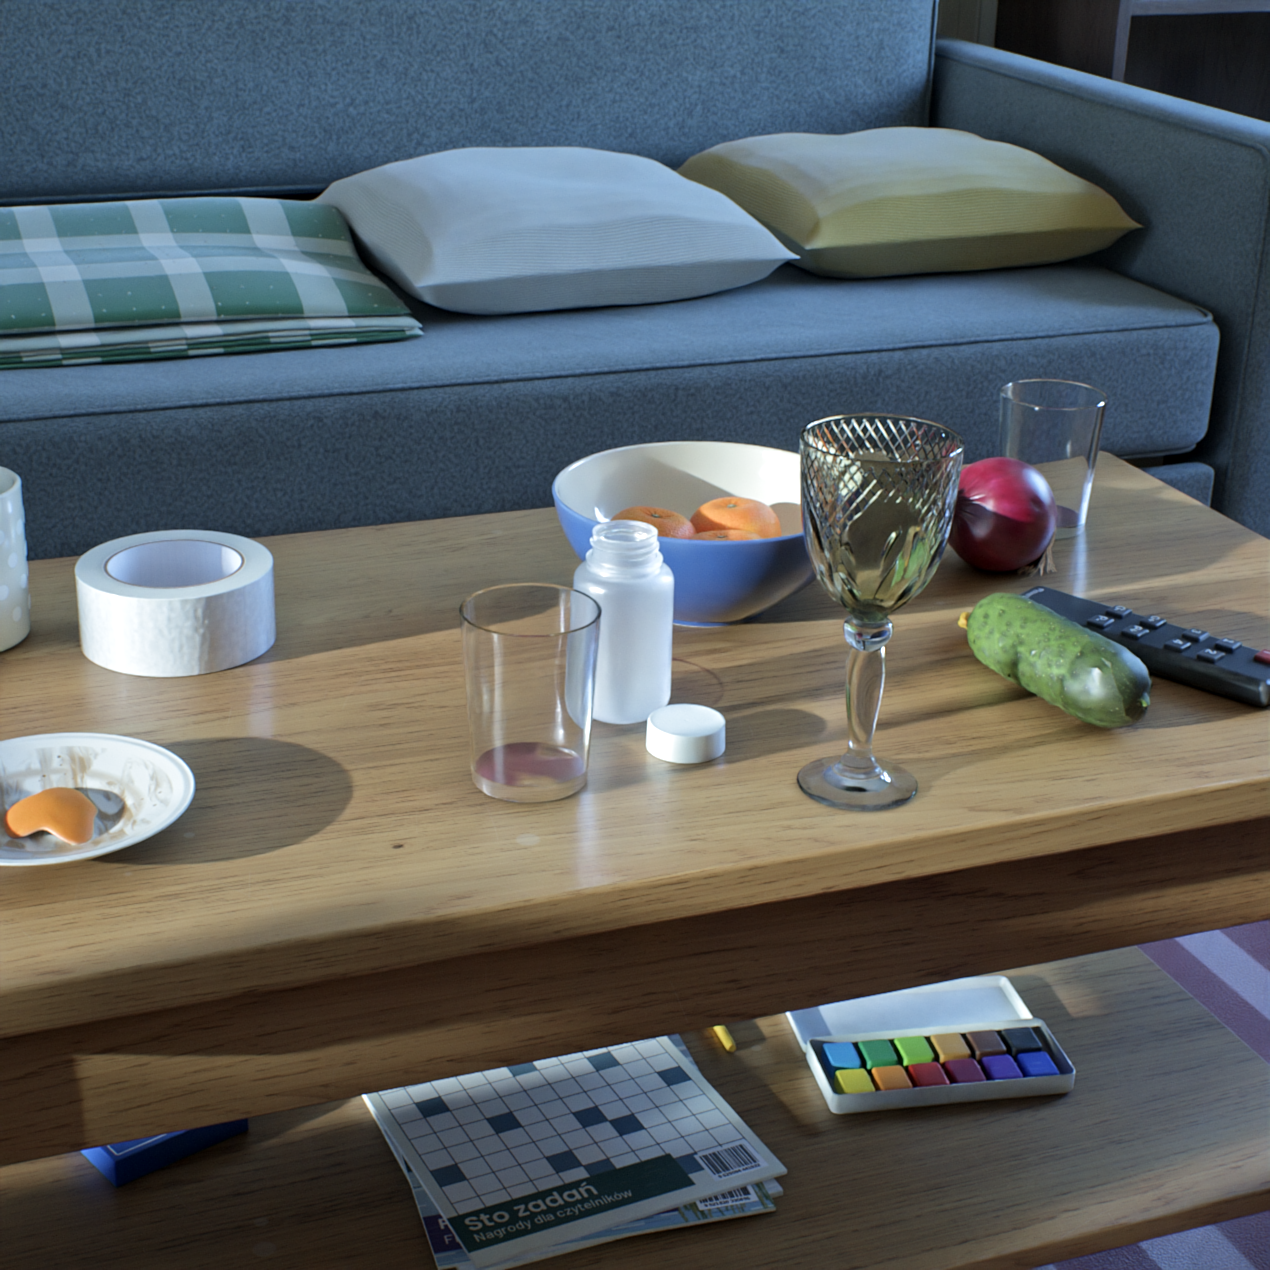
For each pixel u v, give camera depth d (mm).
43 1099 990
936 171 2251
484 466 1942
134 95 2339
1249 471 2258
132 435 1816
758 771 1132
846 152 2323
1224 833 1193
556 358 1963
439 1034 1055
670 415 1990
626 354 1985
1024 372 2111
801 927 1111
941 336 2084
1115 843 1121
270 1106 1036
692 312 2097
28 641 1269
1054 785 1125
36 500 1808
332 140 2436
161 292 1933
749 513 1338
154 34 2324
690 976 1097
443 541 1440
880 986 1145
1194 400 2199
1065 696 1180
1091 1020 1485
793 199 2233
